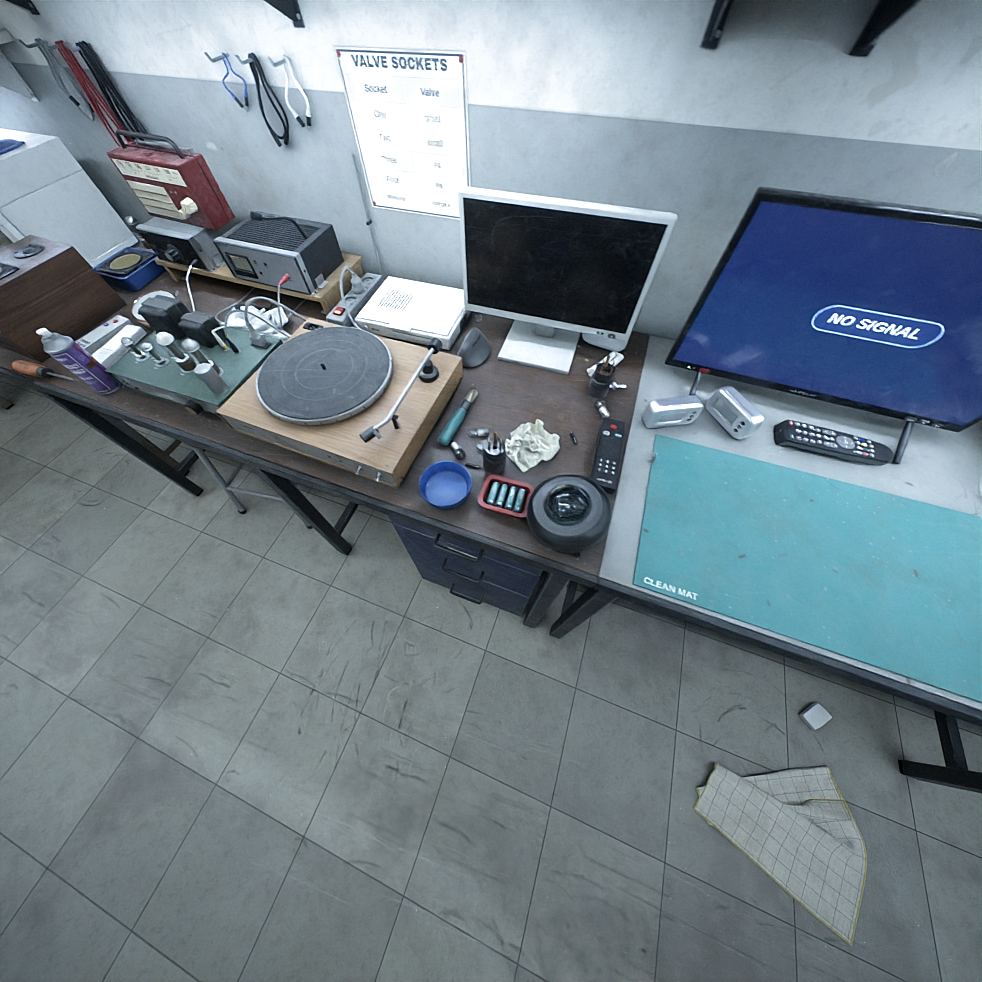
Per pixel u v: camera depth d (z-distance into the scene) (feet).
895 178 1.928
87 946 3.151
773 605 1.948
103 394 2.899
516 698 4.010
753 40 1.740
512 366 2.948
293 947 3.118
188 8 2.428
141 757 3.826
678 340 2.494
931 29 1.558
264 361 2.614
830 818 3.407
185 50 2.635
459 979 3.004
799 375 2.375
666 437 2.534
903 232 1.680
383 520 5.157
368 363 2.564
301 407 2.367
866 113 1.793
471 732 3.862
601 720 3.887
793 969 2.985
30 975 3.075
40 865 3.421
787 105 1.860
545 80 2.100
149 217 4.116
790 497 2.273
